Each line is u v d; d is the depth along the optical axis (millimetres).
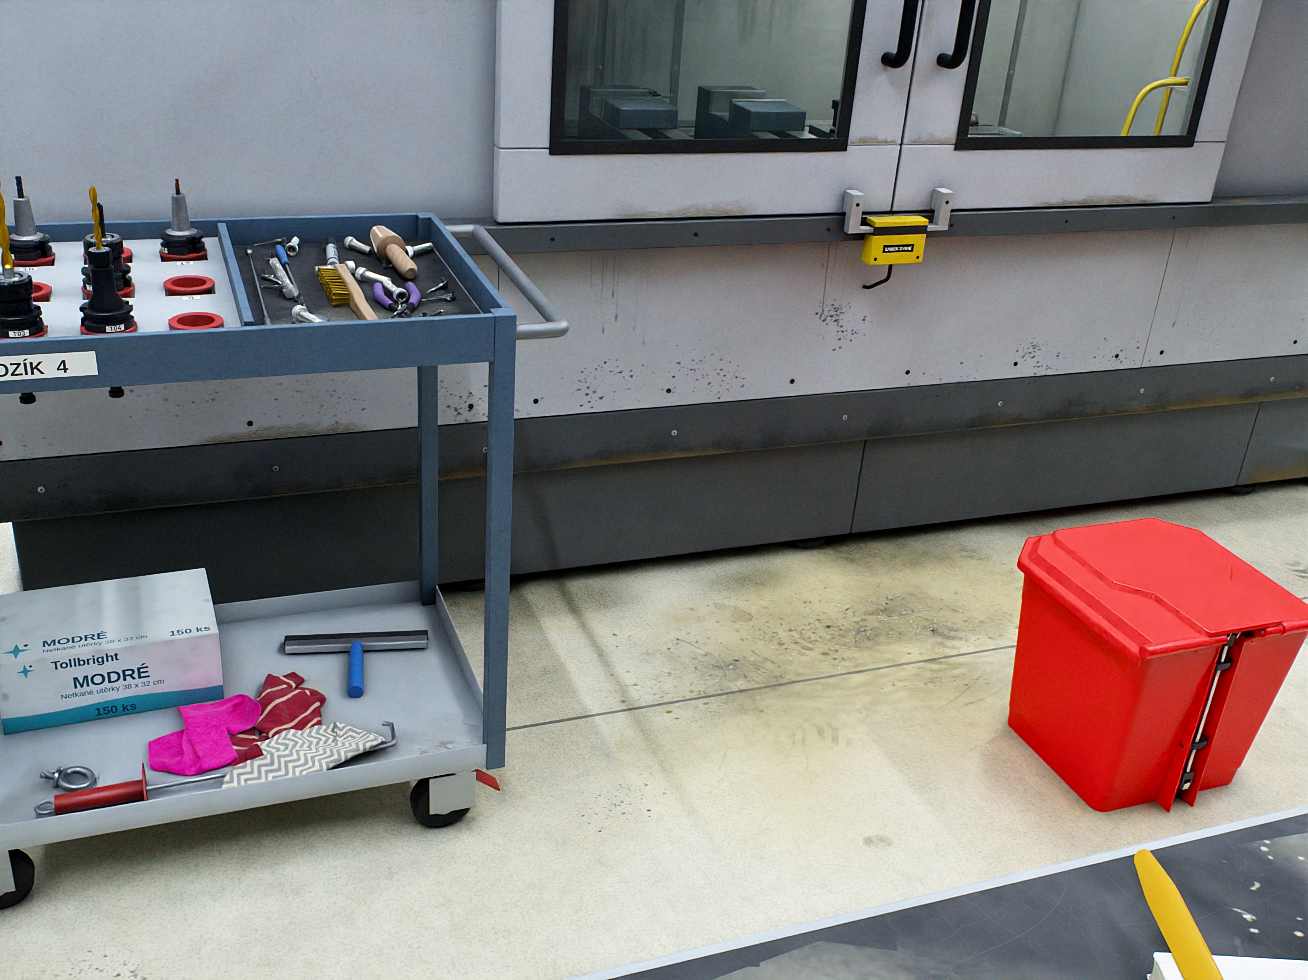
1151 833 2216
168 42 2059
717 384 2688
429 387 2262
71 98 2046
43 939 1851
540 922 1942
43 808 1891
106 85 2055
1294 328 3193
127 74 2059
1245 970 586
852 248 2658
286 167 2204
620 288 2517
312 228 2092
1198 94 2710
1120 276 2933
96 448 2300
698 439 2731
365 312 1753
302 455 2440
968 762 2358
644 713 2426
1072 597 2196
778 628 2723
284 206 2231
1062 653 2261
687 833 2139
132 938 1863
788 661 2614
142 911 1910
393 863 2032
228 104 2129
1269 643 2163
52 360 1547
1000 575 2990
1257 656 2170
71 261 1891
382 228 2047
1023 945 611
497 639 1944
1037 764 2366
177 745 2030
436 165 2290
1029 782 2318
